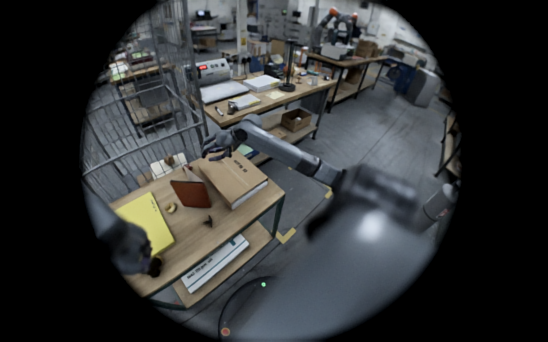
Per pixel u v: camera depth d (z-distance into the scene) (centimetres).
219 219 69.1
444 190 110.2
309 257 10.8
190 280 90.0
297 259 11.2
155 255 55.7
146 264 35.2
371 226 12.4
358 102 356.2
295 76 187.7
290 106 315.6
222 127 116.6
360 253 10.9
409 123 310.1
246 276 116.9
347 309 8.4
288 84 151.9
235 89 140.7
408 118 326.2
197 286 88.2
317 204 166.2
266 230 120.9
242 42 159.4
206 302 101.8
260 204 75.6
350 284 9.4
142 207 67.7
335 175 56.5
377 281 9.5
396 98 404.5
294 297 8.9
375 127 284.3
